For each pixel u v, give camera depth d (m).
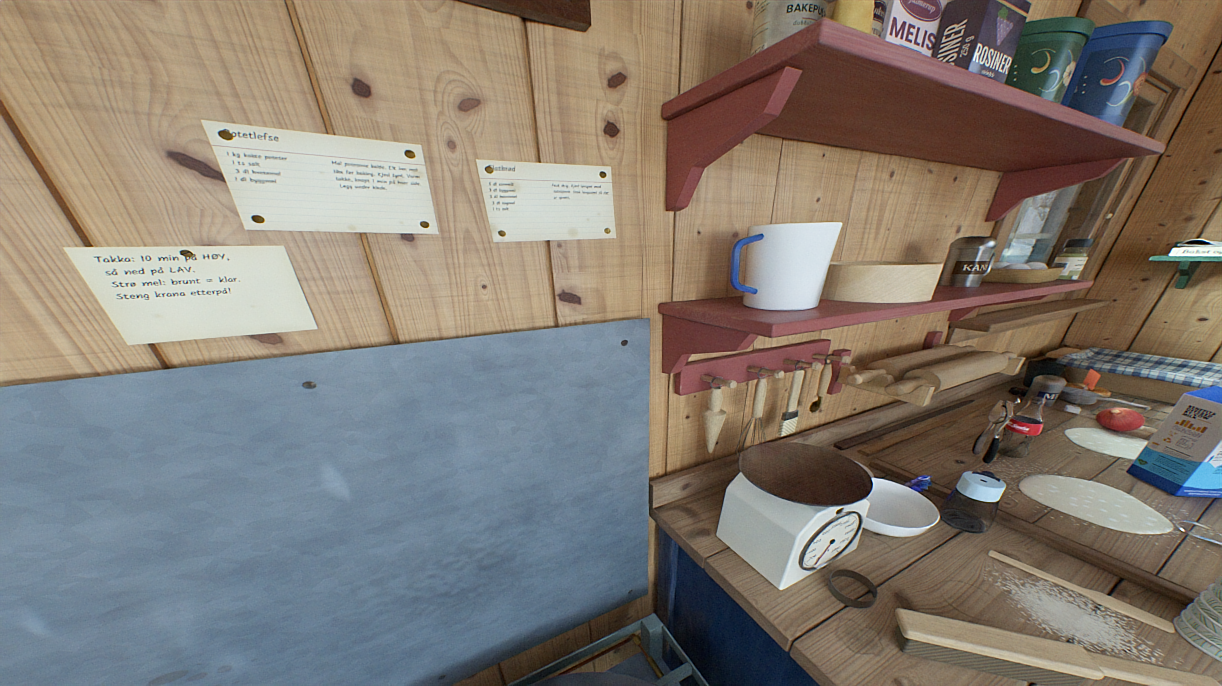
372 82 0.339
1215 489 0.683
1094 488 0.721
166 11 0.276
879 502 0.702
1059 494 0.705
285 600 0.460
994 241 0.677
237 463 0.382
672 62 0.446
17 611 0.349
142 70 0.281
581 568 0.687
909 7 0.429
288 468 0.404
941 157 0.690
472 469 0.505
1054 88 0.493
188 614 0.417
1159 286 1.290
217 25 0.289
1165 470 0.711
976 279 0.705
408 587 0.534
